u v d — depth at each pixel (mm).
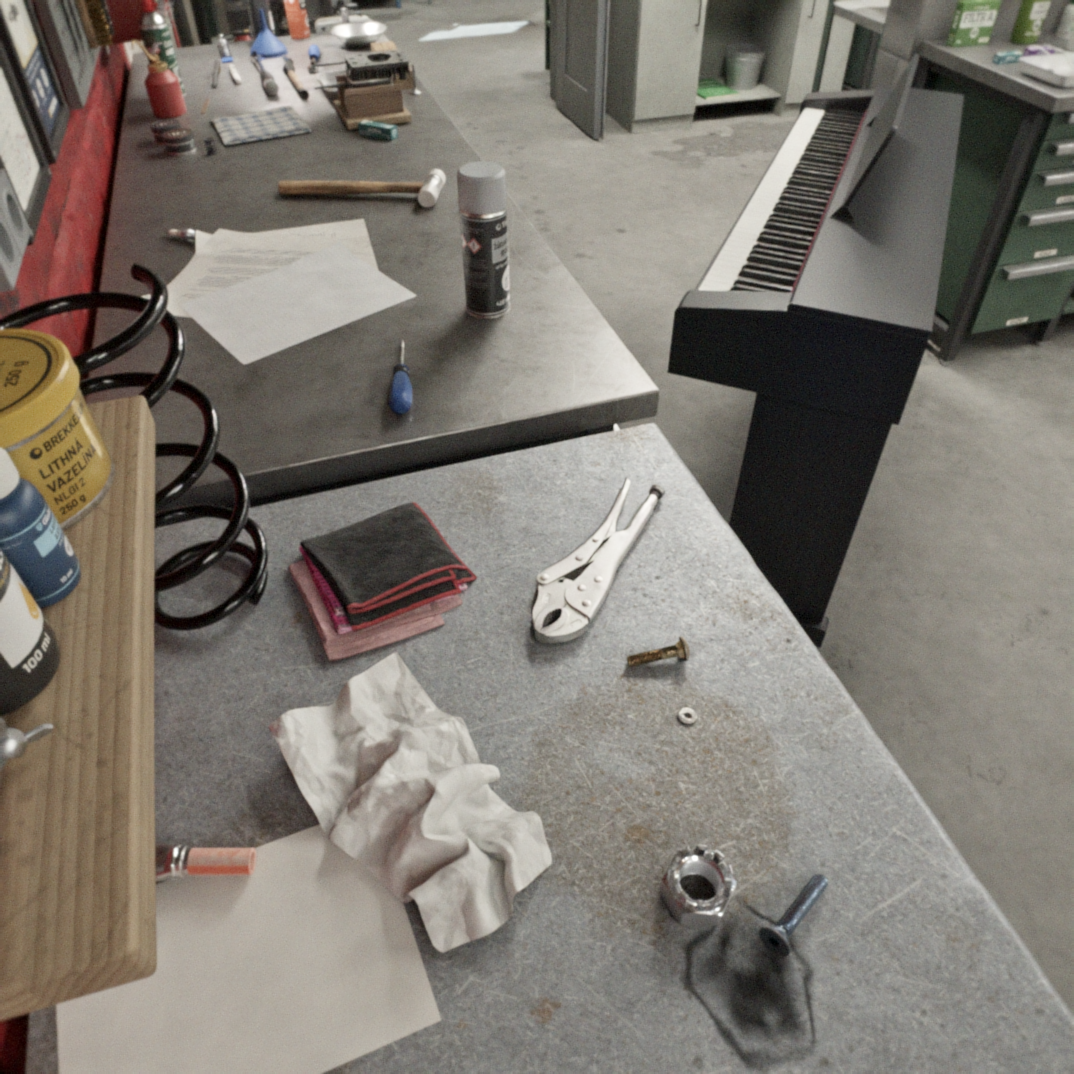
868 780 659
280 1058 519
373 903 591
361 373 1079
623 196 3710
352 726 681
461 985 551
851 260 1485
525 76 5057
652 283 3120
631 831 631
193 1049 522
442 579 793
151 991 547
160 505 643
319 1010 540
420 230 1388
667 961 562
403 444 978
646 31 3954
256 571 781
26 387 336
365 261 1307
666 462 947
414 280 1261
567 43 4254
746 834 628
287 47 2255
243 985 551
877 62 2617
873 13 2694
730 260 1636
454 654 753
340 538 827
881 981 551
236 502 731
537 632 752
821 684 726
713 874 589
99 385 697
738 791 654
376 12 6351
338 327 1163
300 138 1721
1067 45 2391
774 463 1621
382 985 551
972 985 547
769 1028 529
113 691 302
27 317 630
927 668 1837
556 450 962
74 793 272
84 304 651
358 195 1498
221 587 812
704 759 674
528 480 924
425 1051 523
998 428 2468
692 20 3985
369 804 617
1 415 321
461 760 661
